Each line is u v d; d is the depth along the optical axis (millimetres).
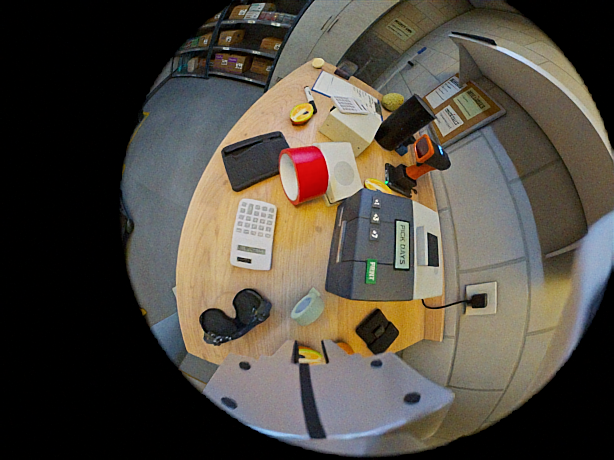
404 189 468
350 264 196
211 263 137
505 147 309
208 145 717
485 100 352
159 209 328
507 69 163
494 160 339
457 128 450
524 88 156
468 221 378
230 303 135
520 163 267
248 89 1037
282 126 287
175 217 450
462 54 305
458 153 452
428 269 227
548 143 183
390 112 672
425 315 366
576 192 111
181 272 90
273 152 241
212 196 164
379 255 206
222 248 158
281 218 238
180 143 495
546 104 107
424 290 207
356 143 359
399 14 629
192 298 89
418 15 598
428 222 269
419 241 226
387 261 206
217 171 176
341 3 368
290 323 182
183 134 509
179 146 489
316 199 293
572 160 99
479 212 356
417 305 364
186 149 552
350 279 184
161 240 308
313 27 583
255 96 1092
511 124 287
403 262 210
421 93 698
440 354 280
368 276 187
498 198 315
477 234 346
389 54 1176
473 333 246
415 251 224
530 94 148
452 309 327
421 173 413
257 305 157
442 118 516
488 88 351
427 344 330
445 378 216
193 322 69
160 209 337
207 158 708
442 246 426
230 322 119
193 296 92
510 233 268
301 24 518
